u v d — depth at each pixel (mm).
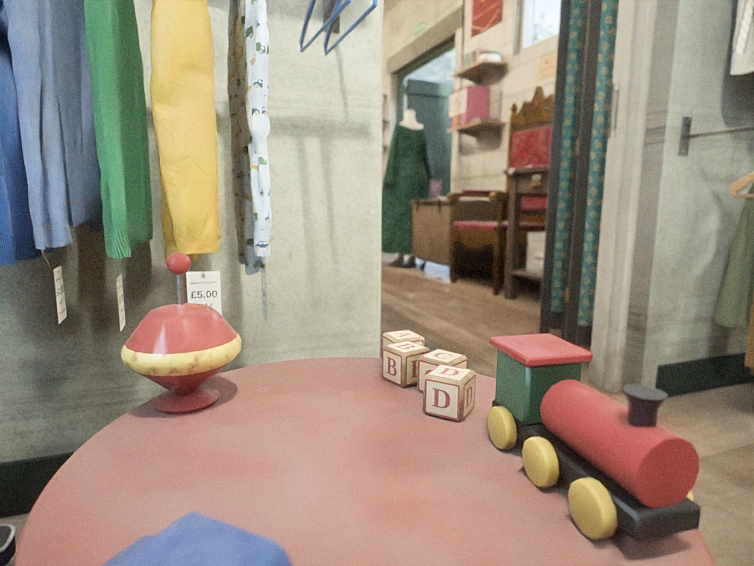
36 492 1031
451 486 347
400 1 6251
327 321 1214
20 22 541
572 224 1995
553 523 308
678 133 1526
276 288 1157
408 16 6066
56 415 1034
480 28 4583
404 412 469
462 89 4463
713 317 1715
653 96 1541
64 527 301
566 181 2195
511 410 391
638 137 1568
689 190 1580
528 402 371
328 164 1155
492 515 315
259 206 689
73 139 705
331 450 396
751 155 1656
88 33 592
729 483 1166
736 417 1527
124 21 706
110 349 1051
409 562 274
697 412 1562
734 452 1312
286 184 1128
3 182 657
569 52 2111
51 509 318
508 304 3194
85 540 289
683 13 1460
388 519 311
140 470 365
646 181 1580
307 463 376
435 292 3599
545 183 2959
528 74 3996
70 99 694
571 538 294
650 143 1559
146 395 1091
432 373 461
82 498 330
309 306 1192
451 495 337
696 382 1715
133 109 751
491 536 296
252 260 799
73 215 644
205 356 440
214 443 406
